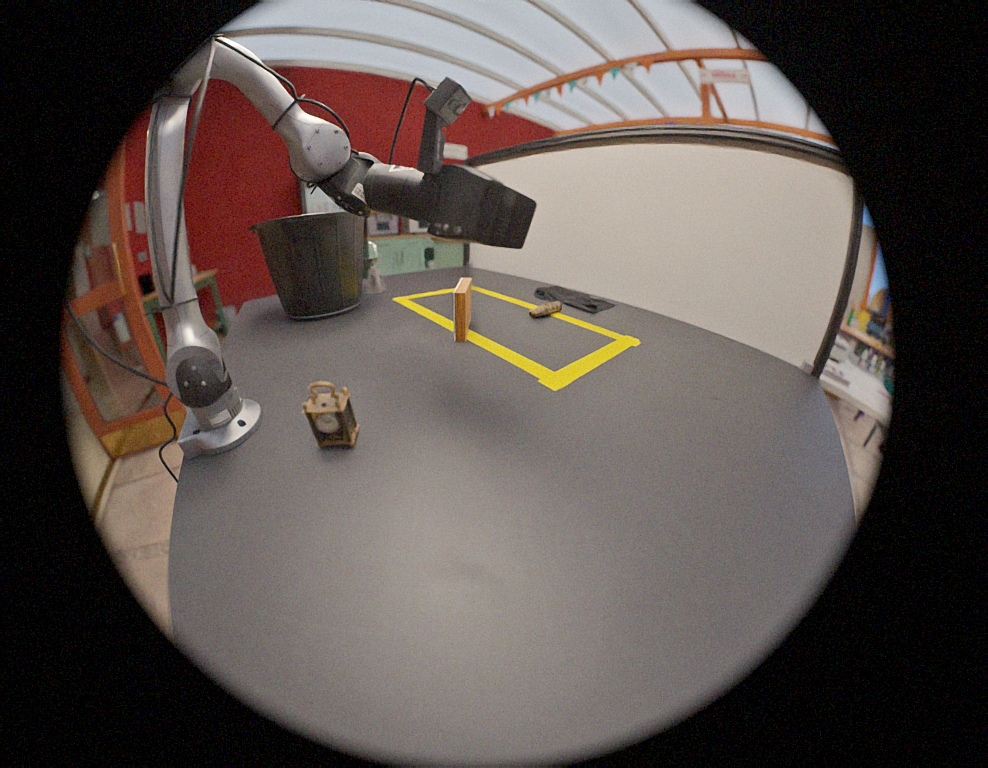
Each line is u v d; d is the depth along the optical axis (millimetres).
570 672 100
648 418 321
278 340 535
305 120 218
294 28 1184
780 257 434
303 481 228
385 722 70
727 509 187
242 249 2545
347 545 178
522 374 422
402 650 114
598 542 183
